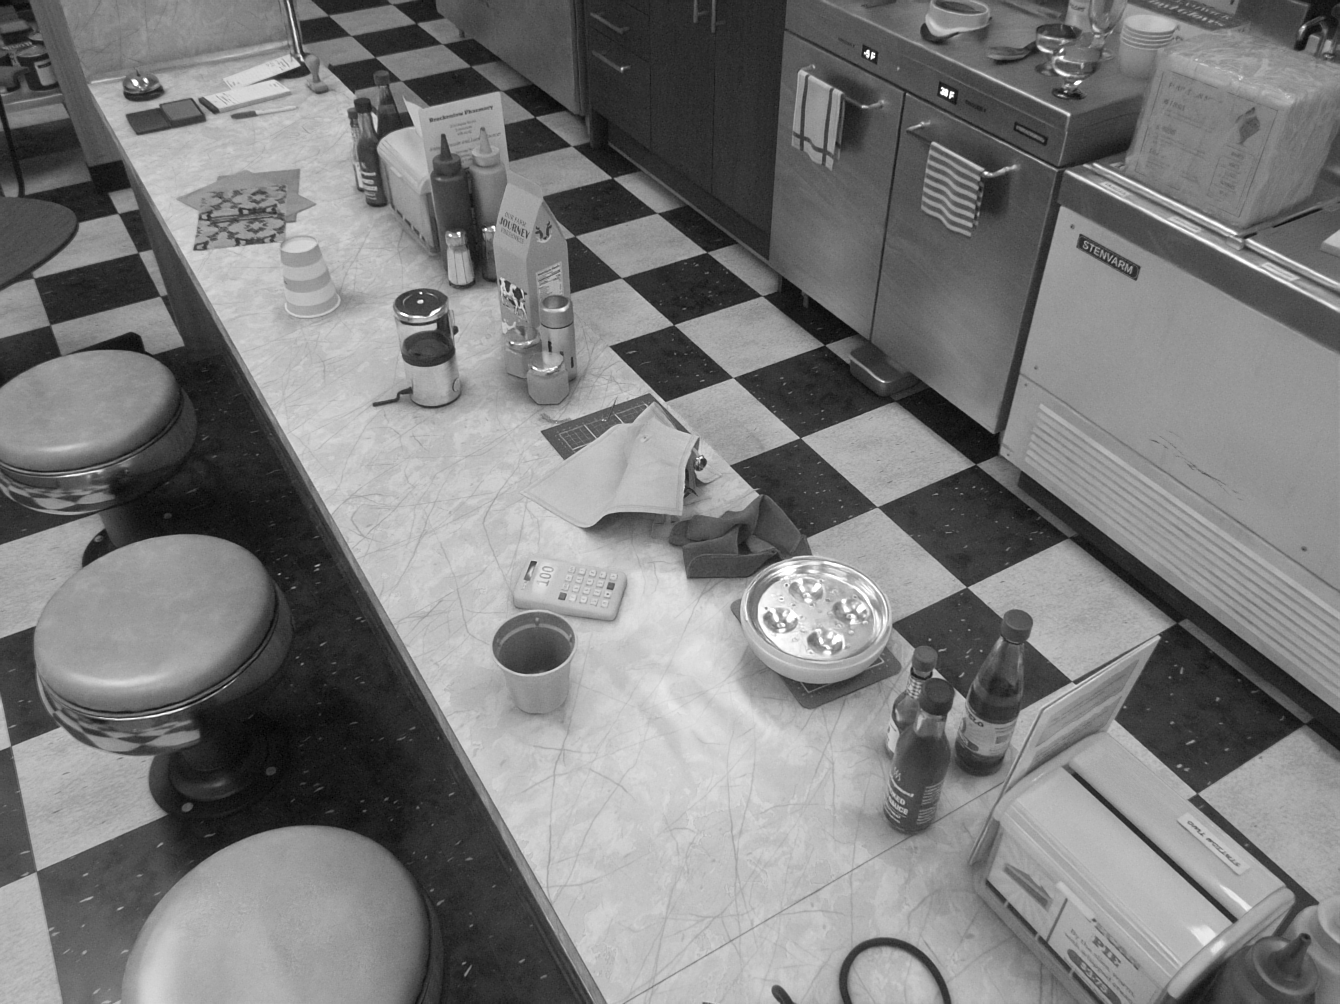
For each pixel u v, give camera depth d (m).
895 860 1.107
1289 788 2.064
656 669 1.289
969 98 2.330
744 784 1.173
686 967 1.026
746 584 1.390
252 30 2.704
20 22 4.034
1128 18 2.237
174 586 1.855
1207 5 2.488
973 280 2.502
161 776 2.072
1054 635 2.344
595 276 3.438
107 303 3.324
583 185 3.898
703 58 3.289
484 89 4.540
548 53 4.094
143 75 2.512
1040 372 2.416
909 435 2.849
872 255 2.782
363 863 1.477
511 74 4.659
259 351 1.774
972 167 2.315
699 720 1.235
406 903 1.438
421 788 2.066
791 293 3.363
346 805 2.039
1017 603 2.413
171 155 2.310
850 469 2.749
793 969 1.025
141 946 1.395
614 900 1.076
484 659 1.300
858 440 2.834
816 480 2.718
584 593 1.356
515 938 1.850
